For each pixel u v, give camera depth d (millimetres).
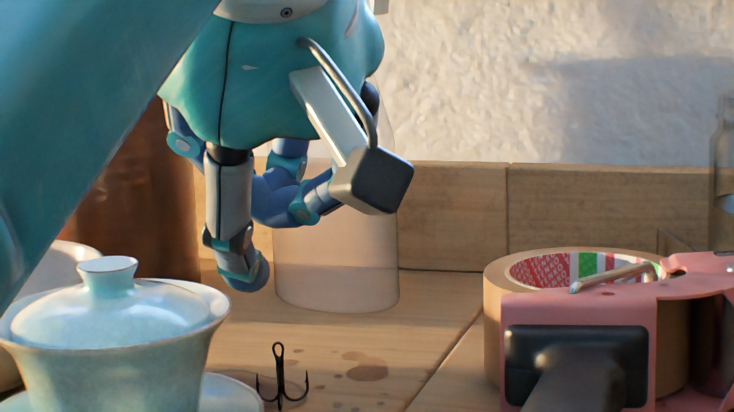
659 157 862
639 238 849
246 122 471
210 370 723
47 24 305
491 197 871
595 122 869
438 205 882
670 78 849
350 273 895
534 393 552
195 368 578
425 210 886
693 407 635
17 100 298
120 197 801
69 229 804
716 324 638
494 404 662
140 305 570
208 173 491
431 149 905
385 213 430
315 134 481
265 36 456
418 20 887
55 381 556
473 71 884
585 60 862
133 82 343
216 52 461
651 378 610
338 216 904
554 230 863
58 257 752
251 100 469
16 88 298
